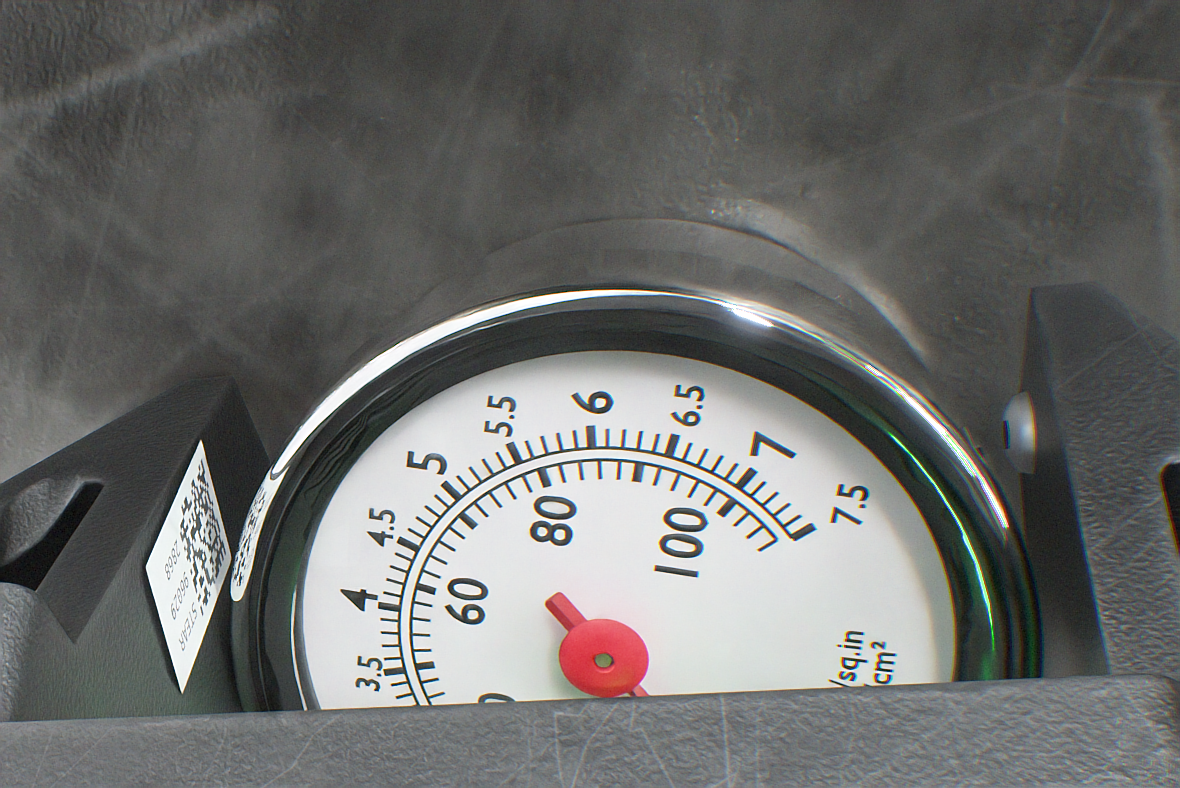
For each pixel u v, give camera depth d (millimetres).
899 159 130
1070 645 114
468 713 85
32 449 163
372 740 86
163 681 118
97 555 114
